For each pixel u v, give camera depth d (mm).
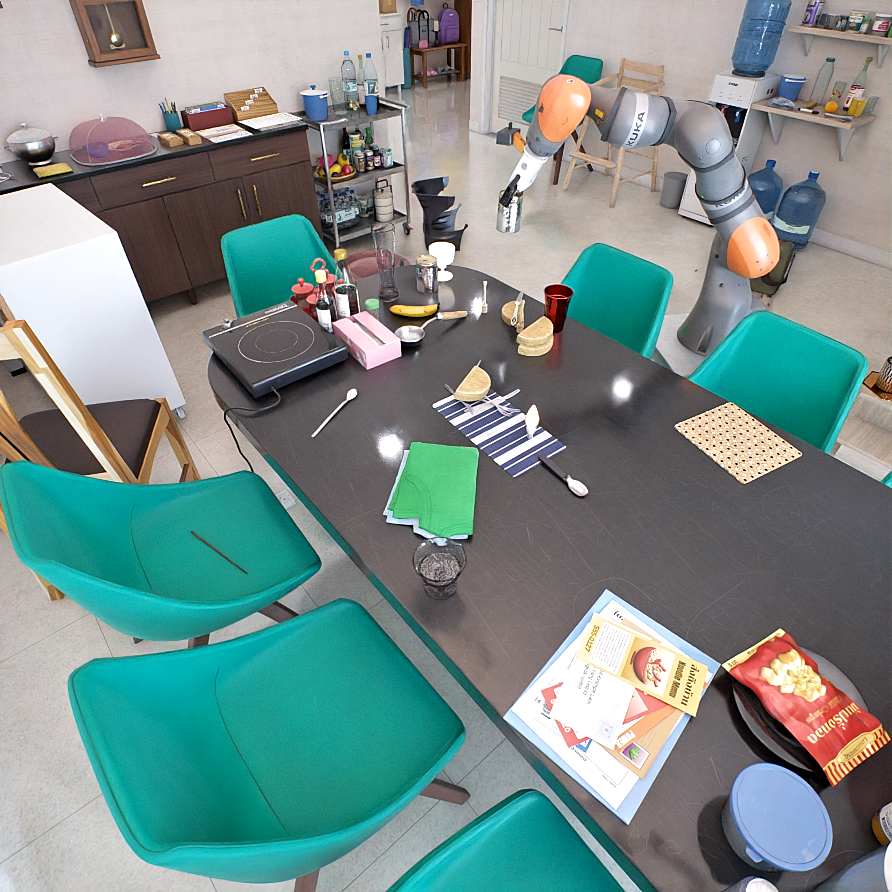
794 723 893
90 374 2241
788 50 3660
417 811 1495
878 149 3535
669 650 1018
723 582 1135
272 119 3227
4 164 2759
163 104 3060
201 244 3206
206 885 1376
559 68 4979
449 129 6156
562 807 1500
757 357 1740
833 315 3326
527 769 1569
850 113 3409
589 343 1759
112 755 810
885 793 858
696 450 1412
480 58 5599
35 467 1296
